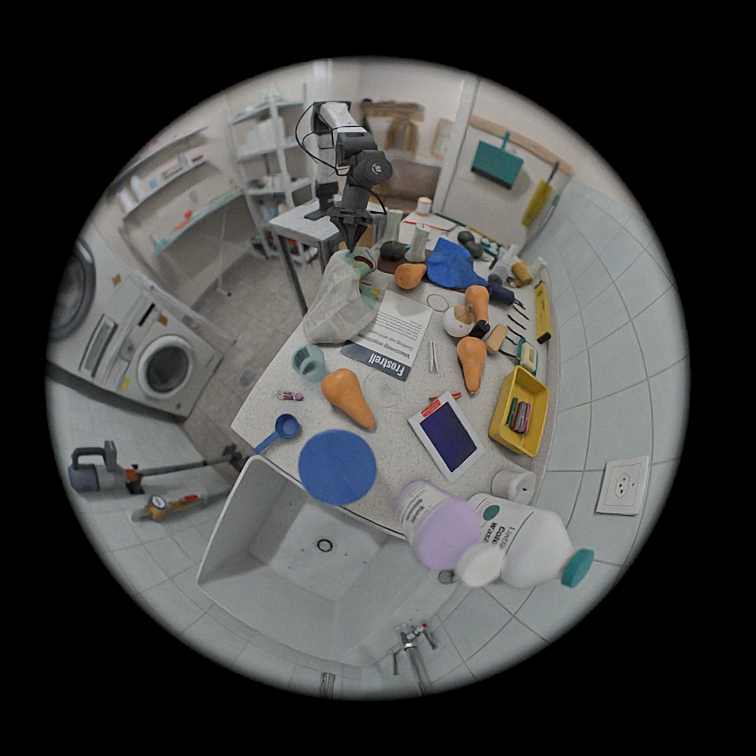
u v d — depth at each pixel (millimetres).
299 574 483
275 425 330
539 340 438
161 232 705
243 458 1113
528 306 497
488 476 328
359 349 404
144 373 646
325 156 326
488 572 84
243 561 430
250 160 833
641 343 109
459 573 93
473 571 86
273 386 374
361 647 178
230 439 1148
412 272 414
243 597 268
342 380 314
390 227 480
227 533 337
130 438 497
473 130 333
